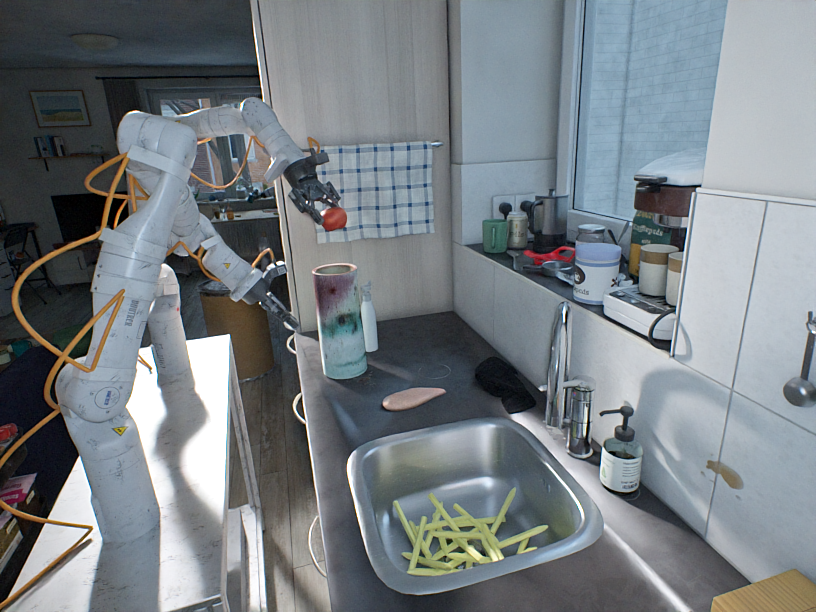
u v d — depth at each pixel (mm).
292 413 2925
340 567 756
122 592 766
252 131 1268
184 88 5834
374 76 1514
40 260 726
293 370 3473
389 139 1583
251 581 1642
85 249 5549
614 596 690
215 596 753
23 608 747
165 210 802
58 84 5361
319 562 1886
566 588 705
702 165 799
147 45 4387
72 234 5636
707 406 739
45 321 4707
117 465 823
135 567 811
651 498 867
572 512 883
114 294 766
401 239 1696
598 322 974
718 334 702
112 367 778
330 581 733
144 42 4256
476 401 1206
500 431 1104
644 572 724
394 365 1414
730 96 644
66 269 5554
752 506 686
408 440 1068
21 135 5403
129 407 1312
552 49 1545
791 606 574
